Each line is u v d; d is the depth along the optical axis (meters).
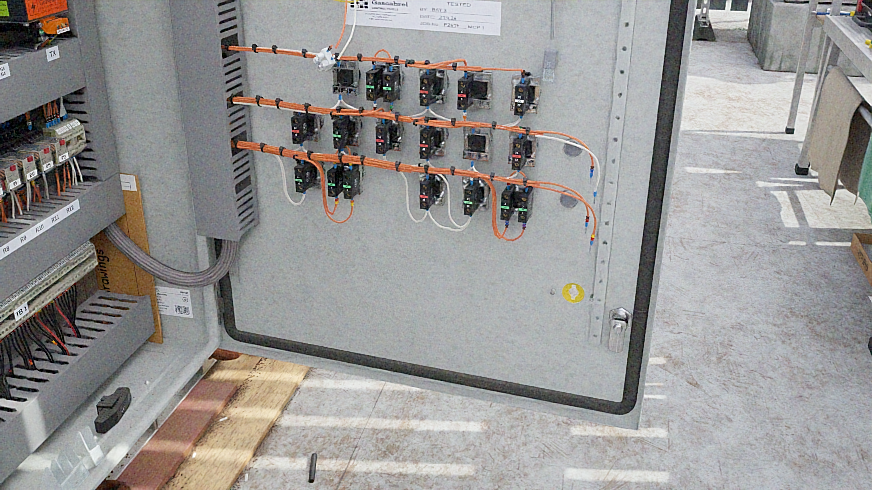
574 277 1.026
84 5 1.021
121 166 1.149
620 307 1.021
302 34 1.007
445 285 1.088
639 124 0.925
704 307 1.929
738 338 1.809
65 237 1.034
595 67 0.915
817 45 3.844
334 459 1.448
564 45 0.916
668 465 1.439
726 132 3.095
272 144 1.083
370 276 1.119
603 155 0.953
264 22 1.016
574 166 0.969
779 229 2.321
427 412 1.569
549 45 0.921
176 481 1.375
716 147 2.941
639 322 1.016
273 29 1.017
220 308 1.213
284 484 1.391
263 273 1.173
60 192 1.070
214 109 1.009
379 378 1.166
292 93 1.044
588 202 0.981
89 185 1.094
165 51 1.062
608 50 0.903
